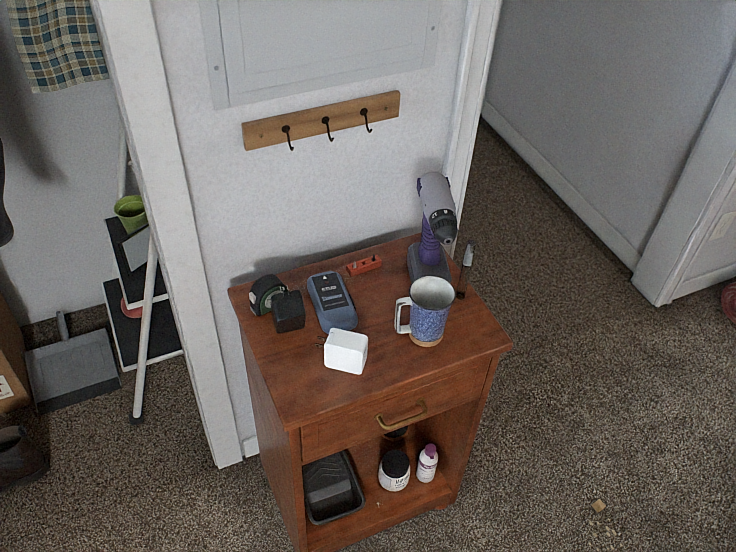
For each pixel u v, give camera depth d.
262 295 1.246
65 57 1.354
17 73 1.647
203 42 1.023
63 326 2.134
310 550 1.609
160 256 1.278
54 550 1.719
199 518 1.792
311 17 1.059
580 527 1.815
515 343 2.228
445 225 1.160
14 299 2.112
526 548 1.768
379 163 1.350
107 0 0.908
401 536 1.775
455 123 1.331
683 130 2.091
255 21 1.025
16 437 1.780
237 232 1.319
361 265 1.366
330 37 1.098
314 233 1.411
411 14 1.132
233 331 1.520
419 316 1.185
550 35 2.545
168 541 1.741
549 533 1.796
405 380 1.198
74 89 1.733
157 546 1.731
